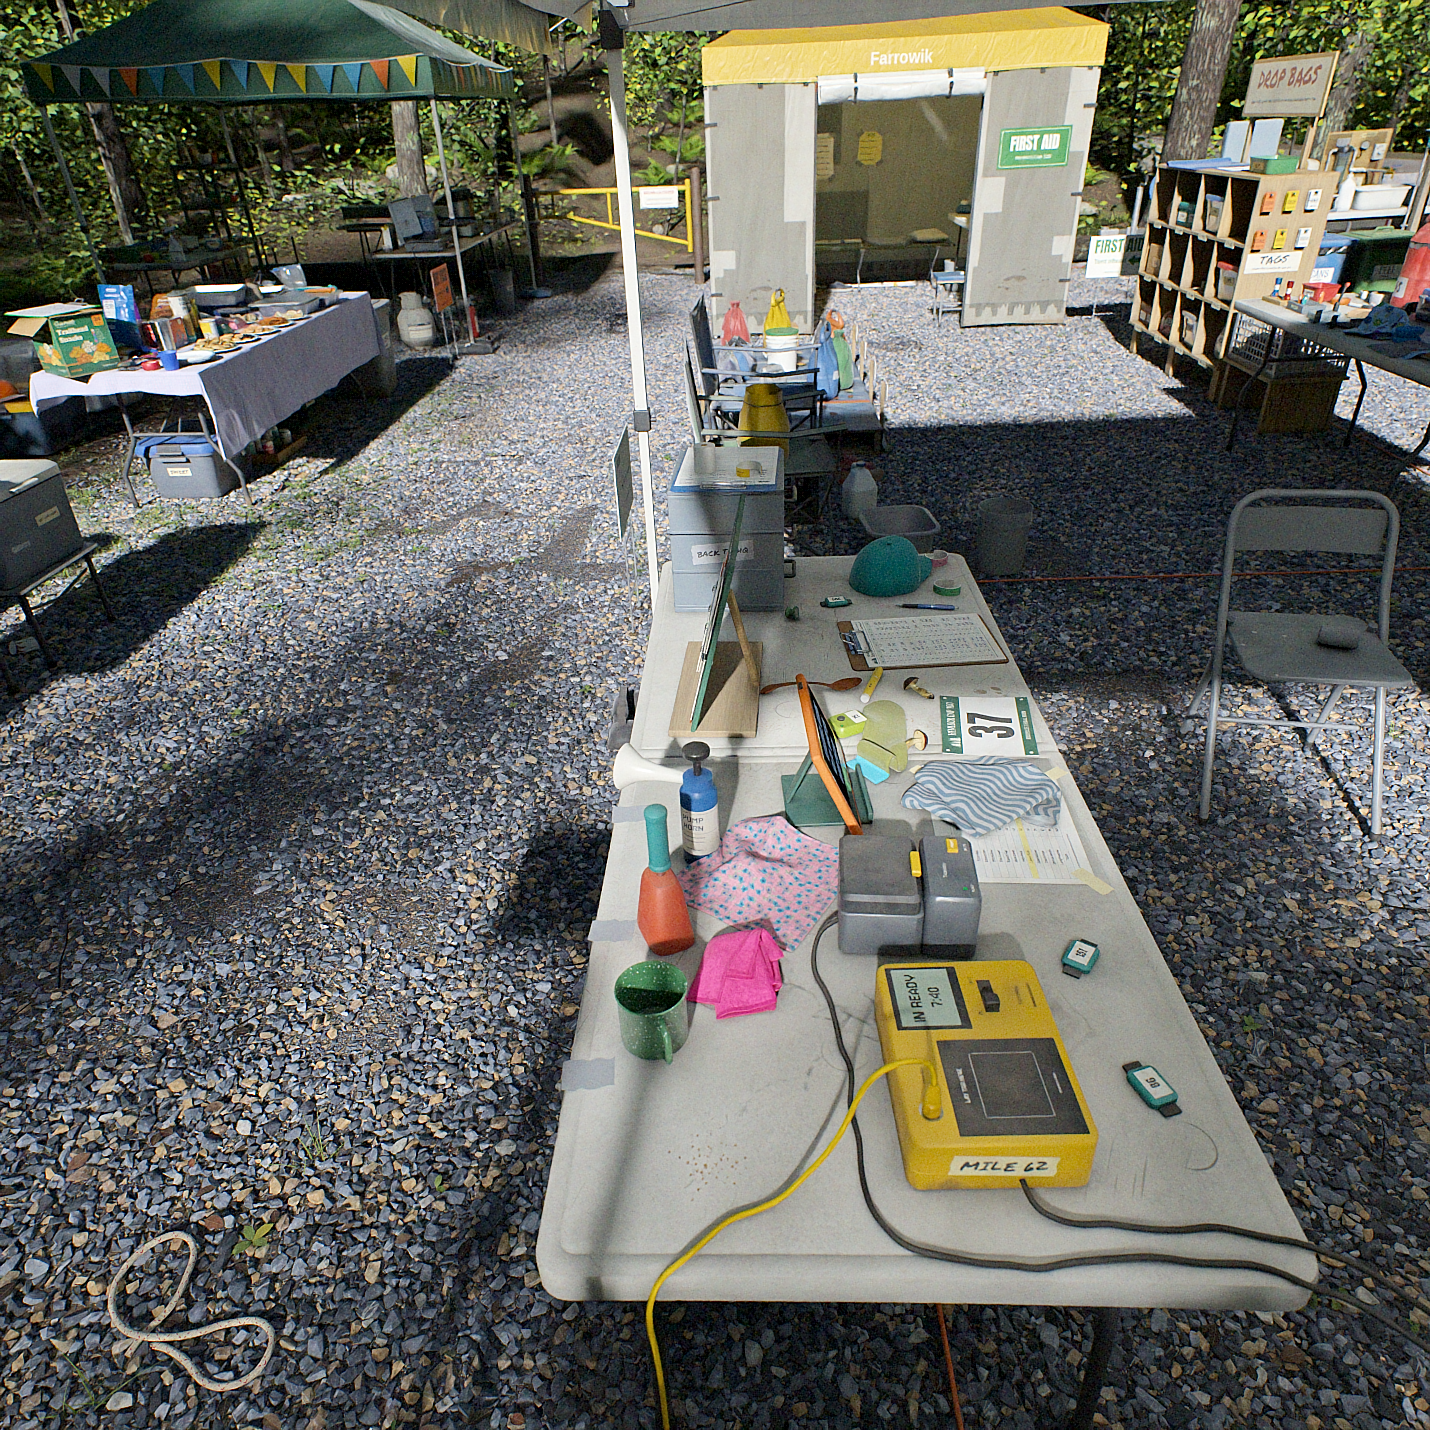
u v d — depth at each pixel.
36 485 3.705
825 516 4.899
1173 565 4.236
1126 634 3.699
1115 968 1.295
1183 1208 1.018
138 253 8.490
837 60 7.770
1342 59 13.481
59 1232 1.839
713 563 2.204
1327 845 2.629
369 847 2.766
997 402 6.610
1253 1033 2.120
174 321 5.192
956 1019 1.134
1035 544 4.500
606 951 1.353
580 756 3.113
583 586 4.271
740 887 1.430
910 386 7.111
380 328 7.180
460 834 2.810
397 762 3.135
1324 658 2.555
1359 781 2.867
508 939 2.443
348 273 12.025
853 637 2.098
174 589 4.355
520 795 2.959
